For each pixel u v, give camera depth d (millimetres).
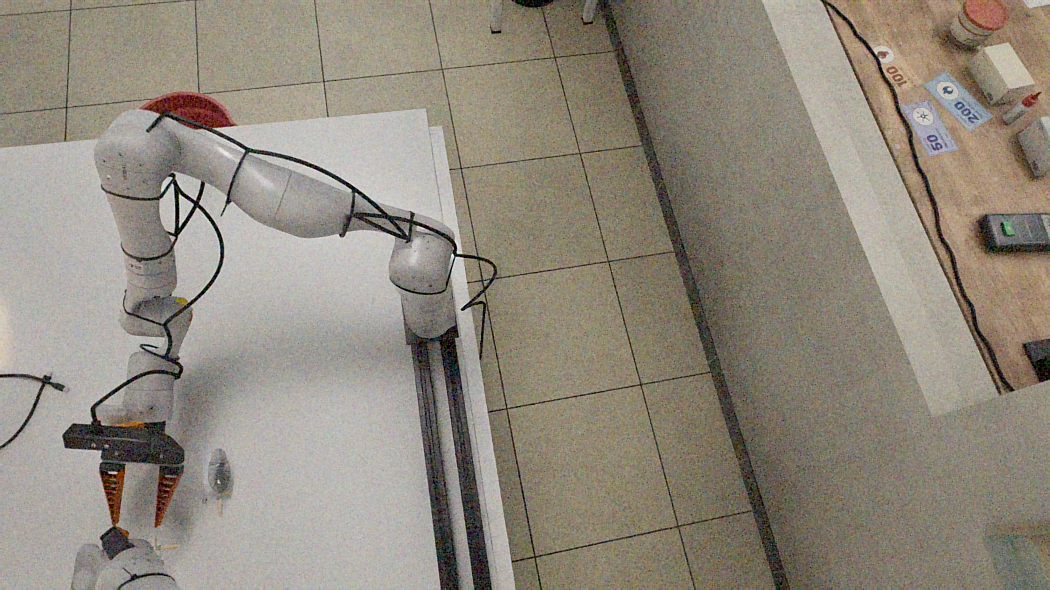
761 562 2100
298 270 1424
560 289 2380
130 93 2528
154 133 939
